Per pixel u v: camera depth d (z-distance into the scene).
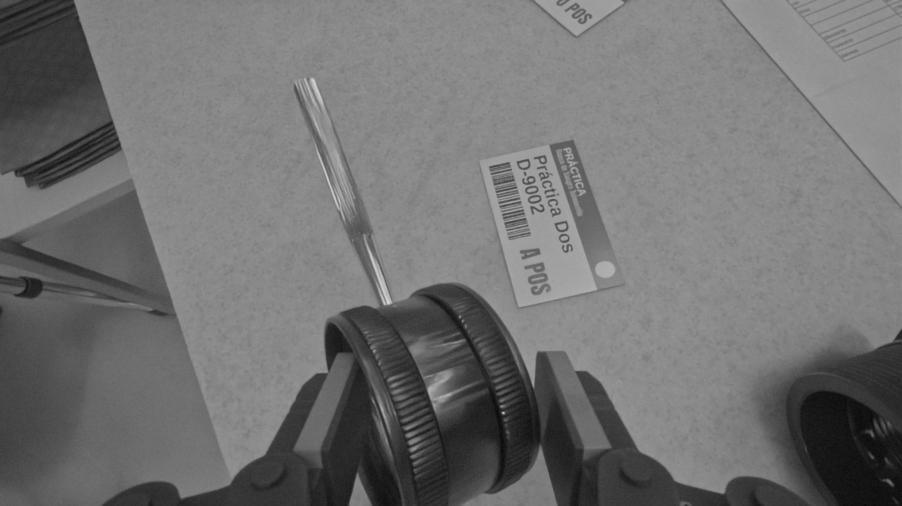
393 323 0.108
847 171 0.229
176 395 0.963
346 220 0.136
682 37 0.263
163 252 0.240
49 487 0.919
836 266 0.213
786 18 0.262
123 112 0.273
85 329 1.027
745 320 0.208
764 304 0.210
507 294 0.220
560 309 0.216
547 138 0.247
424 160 0.248
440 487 0.094
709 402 0.198
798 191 0.227
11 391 0.991
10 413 0.975
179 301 0.230
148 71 0.283
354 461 0.100
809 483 0.185
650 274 0.218
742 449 0.191
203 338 0.223
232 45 0.285
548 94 0.257
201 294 0.231
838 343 0.202
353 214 0.136
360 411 0.107
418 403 0.094
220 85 0.275
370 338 0.101
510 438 0.102
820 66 0.249
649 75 0.256
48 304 1.053
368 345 0.099
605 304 0.215
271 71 0.276
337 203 0.139
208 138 0.263
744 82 0.250
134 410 0.958
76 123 0.540
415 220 0.236
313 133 0.146
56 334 1.027
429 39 0.276
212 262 0.236
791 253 0.217
